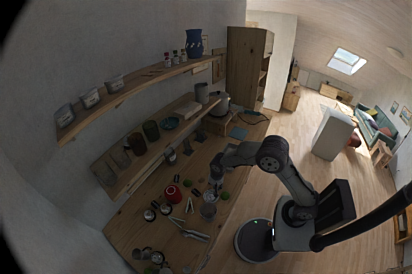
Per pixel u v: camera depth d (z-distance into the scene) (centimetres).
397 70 137.8
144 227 63.0
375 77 246.7
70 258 12.9
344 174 189.9
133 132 66.0
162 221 67.7
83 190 43.4
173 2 52.6
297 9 136.0
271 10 184.1
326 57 333.2
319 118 328.9
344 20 95.6
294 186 38.1
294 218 47.8
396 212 10.7
